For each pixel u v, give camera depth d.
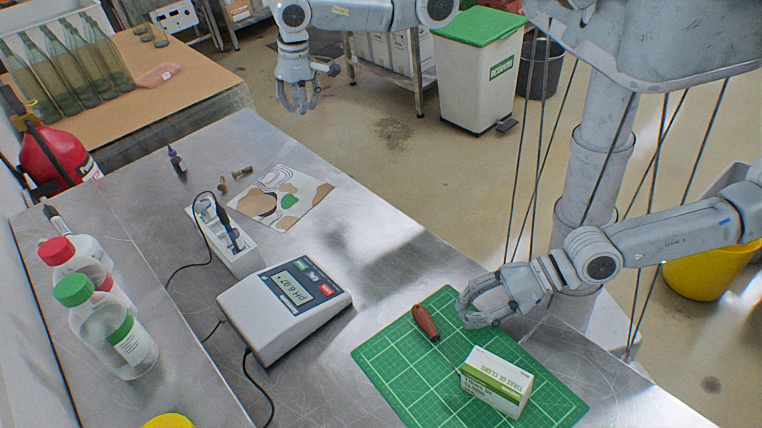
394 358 0.765
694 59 0.659
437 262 0.905
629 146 0.969
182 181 1.207
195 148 1.316
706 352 1.629
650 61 0.665
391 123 2.945
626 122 0.931
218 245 0.920
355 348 0.788
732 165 2.059
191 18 3.797
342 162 2.707
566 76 3.098
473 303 0.827
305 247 0.979
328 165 1.180
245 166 1.222
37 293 0.697
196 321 0.873
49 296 0.690
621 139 0.957
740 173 2.076
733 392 1.522
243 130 1.355
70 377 0.584
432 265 0.901
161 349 0.597
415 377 0.737
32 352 0.548
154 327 0.624
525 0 0.932
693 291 1.750
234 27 3.981
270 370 0.780
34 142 1.229
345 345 0.797
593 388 0.693
